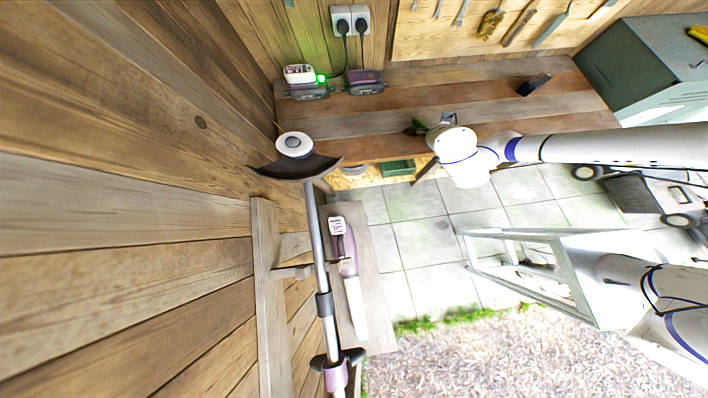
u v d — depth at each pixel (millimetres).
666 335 393
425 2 612
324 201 1461
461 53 828
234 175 445
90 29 233
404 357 1217
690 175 1678
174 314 252
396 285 1347
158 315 235
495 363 1222
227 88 500
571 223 1524
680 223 1457
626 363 1242
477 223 1503
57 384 155
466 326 1283
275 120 804
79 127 203
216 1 548
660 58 706
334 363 387
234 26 617
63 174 184
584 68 924
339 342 981
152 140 276
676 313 384
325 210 1080
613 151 323
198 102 385
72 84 206
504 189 1601
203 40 447
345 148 736
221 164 410
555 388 1193
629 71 787
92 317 182
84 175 198
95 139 214
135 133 256
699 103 892
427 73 870
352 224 1060
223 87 483
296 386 497
